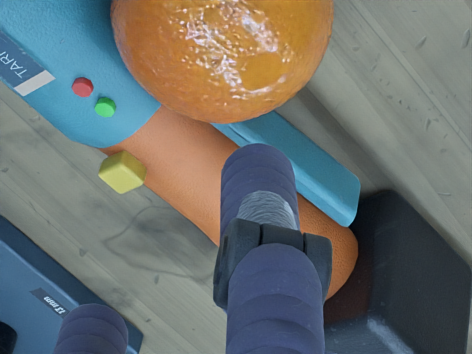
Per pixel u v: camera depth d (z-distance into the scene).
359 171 0.579
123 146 0.503
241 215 0.221
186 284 0.672
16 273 0.666
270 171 0.237
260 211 0.217
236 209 0.225
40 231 0.658
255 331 0.179
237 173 0.238
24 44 0.466
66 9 0.466
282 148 0.514
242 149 0.247
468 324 0.592
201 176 0.516
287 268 0.192
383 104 0.543
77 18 0.469
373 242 0.564
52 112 0.490
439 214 0.592
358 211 0.583
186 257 0.653
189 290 0.675
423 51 0.515
